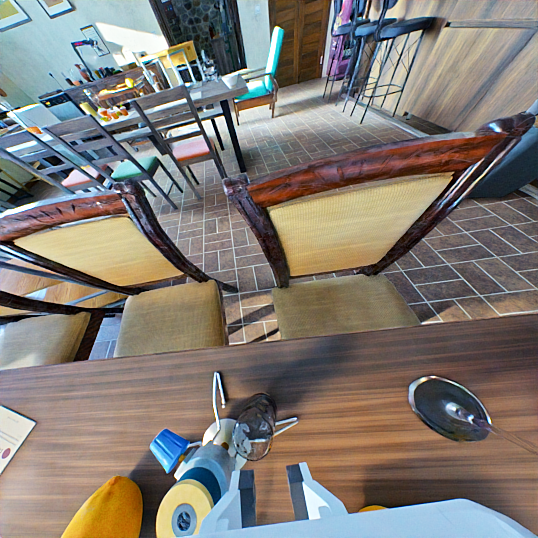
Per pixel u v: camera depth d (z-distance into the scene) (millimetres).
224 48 4123
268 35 2991
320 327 522
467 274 954
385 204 310
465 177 278
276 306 594
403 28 1479
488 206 1168
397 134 1863
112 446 239
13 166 2872
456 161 261
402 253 443
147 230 418
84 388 289
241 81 1394
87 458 237
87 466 232
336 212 317
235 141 1673
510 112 1202
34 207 355
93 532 160
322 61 3346
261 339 959
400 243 411
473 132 242
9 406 295
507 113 1216
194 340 567
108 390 281
